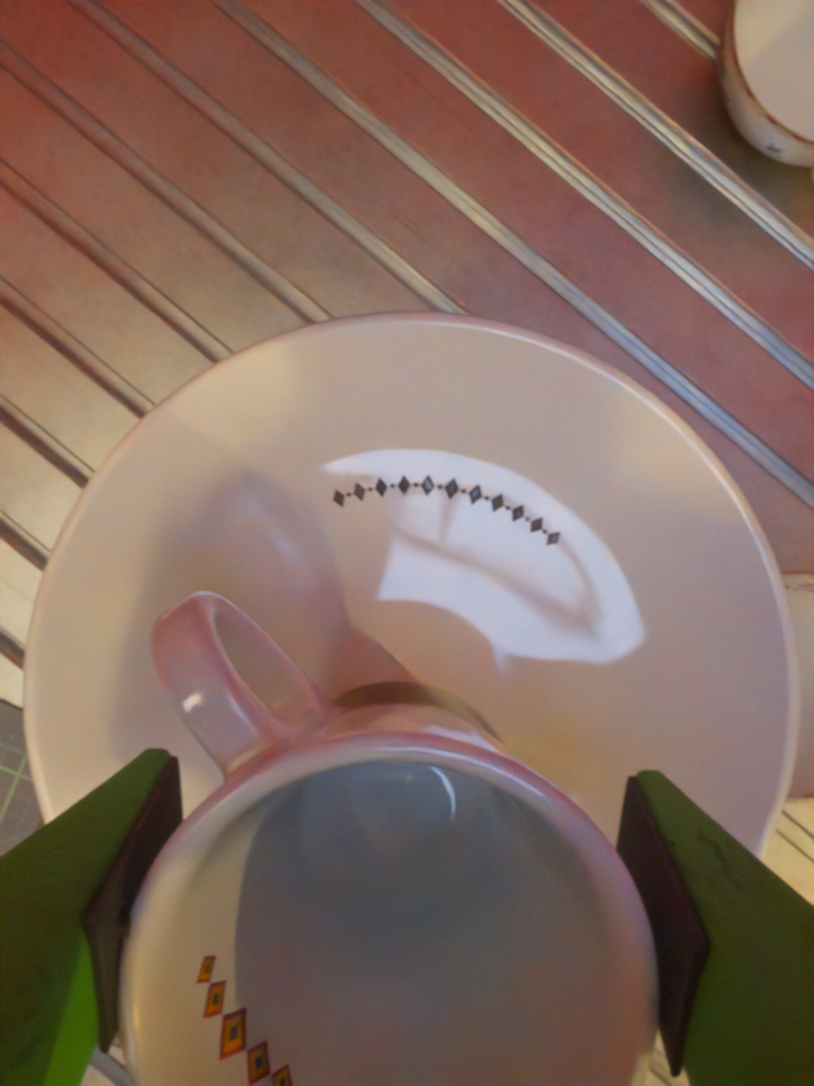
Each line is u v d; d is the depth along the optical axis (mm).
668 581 148
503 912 131
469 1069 111
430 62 408
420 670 152
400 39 408
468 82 404
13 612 405
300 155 398
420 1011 124
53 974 79
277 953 124
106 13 402
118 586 146
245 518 149
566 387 142
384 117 397
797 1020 74
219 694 98
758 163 398
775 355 413
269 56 397
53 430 402
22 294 400
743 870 94
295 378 142
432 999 126
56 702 144
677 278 400
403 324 139
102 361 402
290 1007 118
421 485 149
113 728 149
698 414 402
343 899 146
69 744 145
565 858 103
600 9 396
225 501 148
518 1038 111
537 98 397
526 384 143
